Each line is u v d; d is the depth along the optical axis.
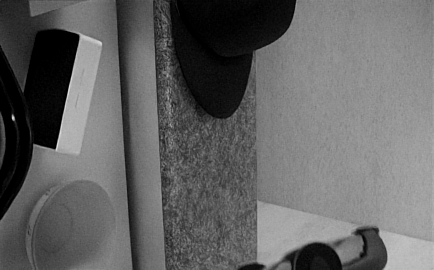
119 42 0.713
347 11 1.704
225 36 0.653
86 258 0.649
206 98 0.692
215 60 0.690
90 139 0.660
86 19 0.633
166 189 0.699
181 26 0.653
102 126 0.672
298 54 1.831
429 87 1.603
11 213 0.586
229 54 0.683
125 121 0.734
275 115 1.926
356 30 1.700
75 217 0.646
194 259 0.738
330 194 1.862
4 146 0.472
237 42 0.660
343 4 1.707
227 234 0.789
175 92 0.671
